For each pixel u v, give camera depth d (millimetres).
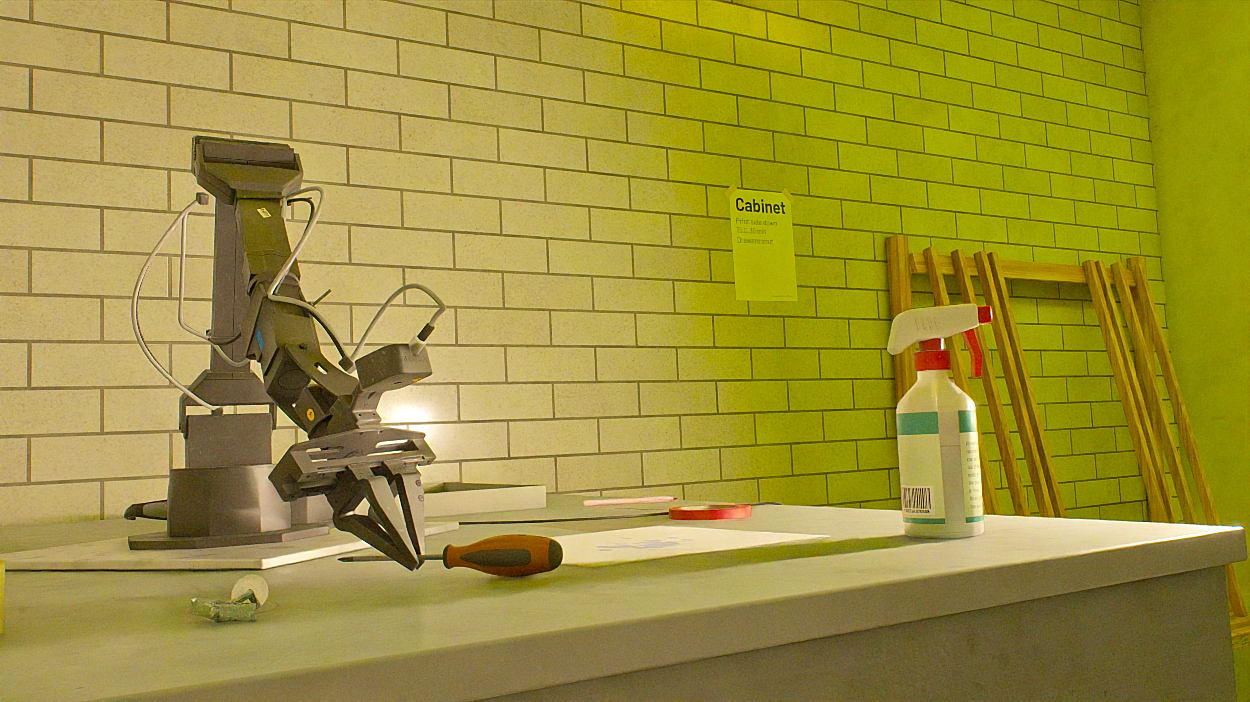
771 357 2785
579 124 2544
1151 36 3809
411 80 2327
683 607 637
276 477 812
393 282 2260
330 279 2189
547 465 2410
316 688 508
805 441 2818
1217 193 3601
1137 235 3702
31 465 1876
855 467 2902
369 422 865
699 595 682
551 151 2496
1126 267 3650
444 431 2288
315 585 820
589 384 2488
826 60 2995
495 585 773
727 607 639
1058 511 2950
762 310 2784
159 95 2049
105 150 1989
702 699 635
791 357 2821
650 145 2647
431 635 580
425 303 2293
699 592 695
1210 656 911
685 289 2660
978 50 3349
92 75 1990
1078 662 819
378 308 2237
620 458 2513
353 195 2233
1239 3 3543
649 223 2622
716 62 2785
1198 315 3654
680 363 2630
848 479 2884
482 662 553
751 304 2767
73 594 830
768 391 2768
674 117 2695
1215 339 3603
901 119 3133
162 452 1990
